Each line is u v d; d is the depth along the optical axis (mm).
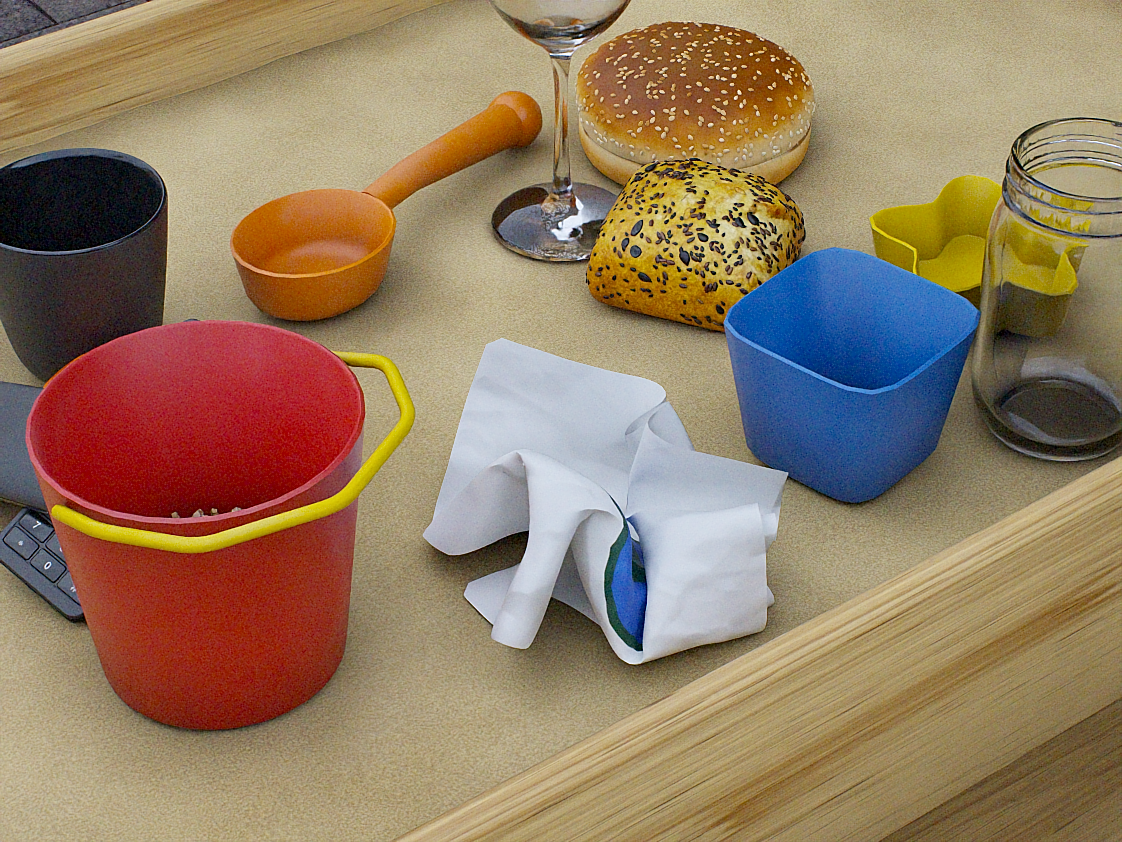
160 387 958
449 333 1145
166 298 1170
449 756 925
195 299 1171
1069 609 993
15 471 1001
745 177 1163
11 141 1278
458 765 921
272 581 886
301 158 1271
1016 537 947
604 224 1151
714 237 1126
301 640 919
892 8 1358
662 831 893
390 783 915
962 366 1033
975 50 1350
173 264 1193
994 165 1259
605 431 1031
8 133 1275
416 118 1304
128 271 1066
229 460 980
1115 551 992
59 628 984
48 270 1050
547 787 843
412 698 950
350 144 1282
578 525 936
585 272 1184
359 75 1342
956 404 1097
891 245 1144
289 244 1183
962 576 933
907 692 948
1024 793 1436
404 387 906
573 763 850
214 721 929
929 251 1176
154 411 961
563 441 1033
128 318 1083
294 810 903
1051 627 991
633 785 867
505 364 1019
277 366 953
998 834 1410
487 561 1014
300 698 940
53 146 1283
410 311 1160
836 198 1238
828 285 1075
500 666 964
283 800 907
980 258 1182
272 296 1127
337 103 1318
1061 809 1426
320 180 1253
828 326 1084
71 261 1048
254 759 924
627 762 858
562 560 931
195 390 963
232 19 1324
